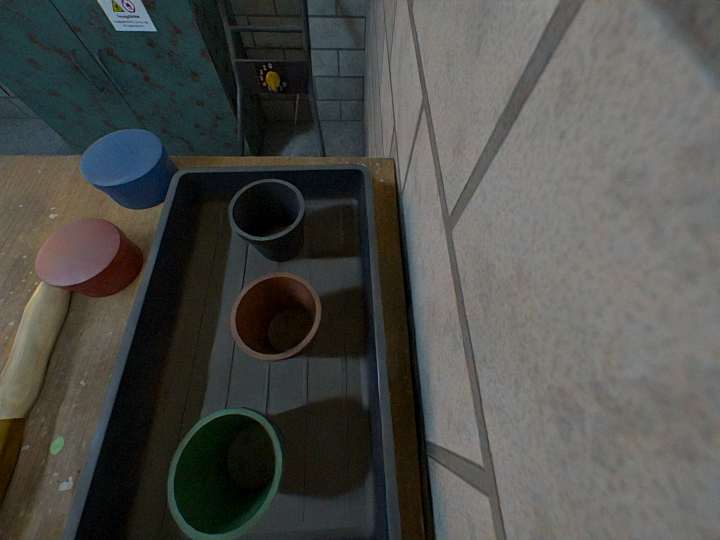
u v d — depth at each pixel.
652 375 0.055
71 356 0.272
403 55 0.326
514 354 0.103
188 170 0.309
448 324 0.174
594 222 0.069
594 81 0.069
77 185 0.360
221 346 0.275
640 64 0.058
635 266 0.059
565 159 0.078
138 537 0.214
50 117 1.215
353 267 0.313
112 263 0.272
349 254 0.320
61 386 0.261
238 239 0.326
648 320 0.056
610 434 0.064
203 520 0.177
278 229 0.329
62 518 0.221
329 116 1.646
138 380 0.234
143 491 0.225
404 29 0.320
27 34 0.944
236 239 0.326
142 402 0.236
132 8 0.886
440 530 0.191
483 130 0.127
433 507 0.208
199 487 0.196
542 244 0.088
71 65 1.031
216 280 0.304
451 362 0.169
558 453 0.081
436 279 0.199
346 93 1.526
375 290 0.253
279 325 0.281
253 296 0.242
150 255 0.264
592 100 0.069
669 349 0.052
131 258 0.296
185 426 0.245
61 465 0.235
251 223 0.301
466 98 0.146
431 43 0.210
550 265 0.084
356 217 0.340
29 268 0.310
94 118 1.222
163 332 0.265
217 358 0.270
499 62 0.113
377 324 0.240
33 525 0.219
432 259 0.209
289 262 0.314
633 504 0.059
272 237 0.255
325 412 0.252
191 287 0.300
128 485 0.218
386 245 0.330
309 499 0.225
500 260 0.112
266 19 1.229
